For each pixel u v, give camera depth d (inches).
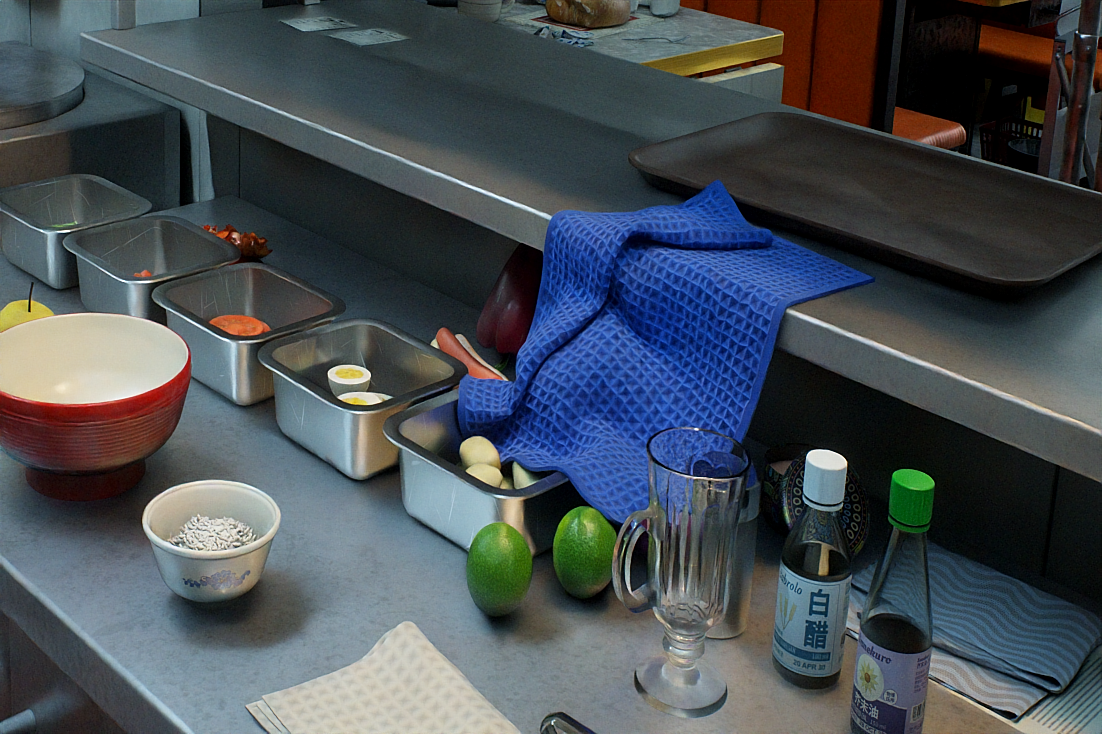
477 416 54.38
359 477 54.86
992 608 48.76
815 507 44.01
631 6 147.60
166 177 87.62
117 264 69.58
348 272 74.39
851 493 51.98
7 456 55.57
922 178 62.85
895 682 41.57
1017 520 52.65
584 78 76.67
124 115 85.60
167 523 48.48
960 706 44.63
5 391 55.34
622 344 53.17
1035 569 52.39
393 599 48.27
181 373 53.02
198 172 87.76
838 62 162.84
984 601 49.11
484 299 71.23
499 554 46.42
